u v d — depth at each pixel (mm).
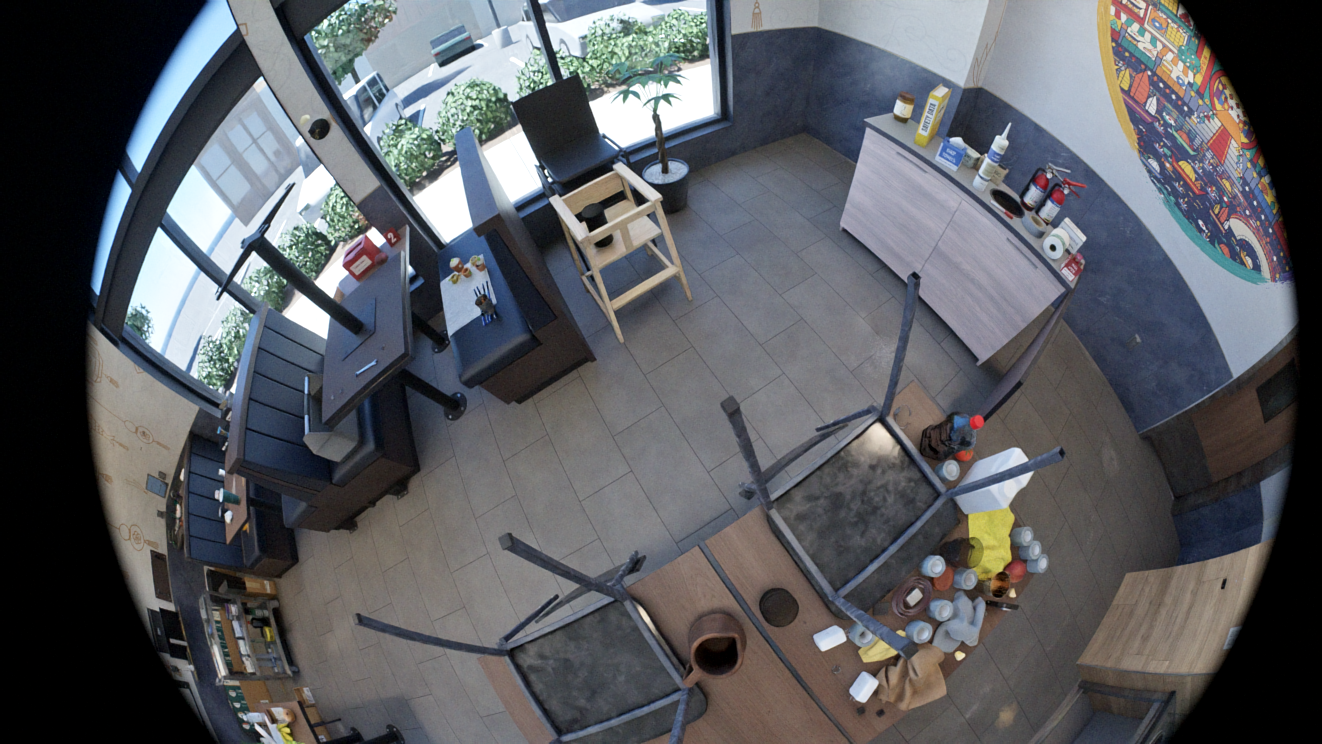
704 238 2258
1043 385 1584
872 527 746
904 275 1894
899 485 781
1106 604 858
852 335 1856
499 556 1480
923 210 1509
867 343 1827
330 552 1450
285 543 1331
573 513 1567
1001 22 930
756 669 649
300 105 671
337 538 1501
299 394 1238
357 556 1453
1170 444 992
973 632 541
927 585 662
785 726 564
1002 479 530
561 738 533
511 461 1701
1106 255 1209
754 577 752
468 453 1736
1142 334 1101
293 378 1228
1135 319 1132
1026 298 1192
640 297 2084
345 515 1458
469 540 1519
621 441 1709
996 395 1176
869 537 736
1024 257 1093
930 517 733
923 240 1621
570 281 2199
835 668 623
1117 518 1088
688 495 1570
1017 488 591
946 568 680
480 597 1382
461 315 1577
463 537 1526
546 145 1701
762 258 2142
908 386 923
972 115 1622
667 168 2147
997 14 869
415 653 1202
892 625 651
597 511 1565
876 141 1499
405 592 1372
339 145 994
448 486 1655
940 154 1241
